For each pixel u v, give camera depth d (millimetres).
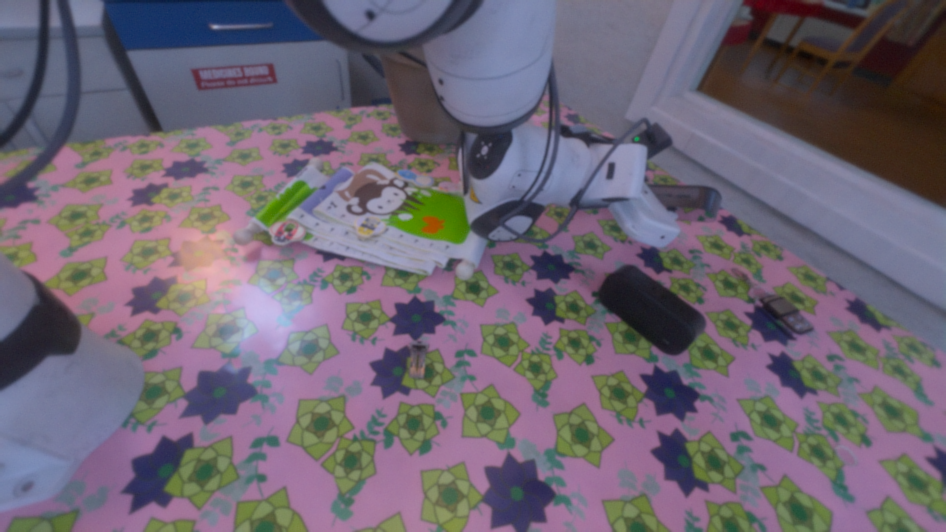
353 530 336
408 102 737
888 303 834
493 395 437
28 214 556
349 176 680
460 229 610
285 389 417
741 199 1029
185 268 517
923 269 759
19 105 1159
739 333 540
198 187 638
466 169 548
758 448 426
